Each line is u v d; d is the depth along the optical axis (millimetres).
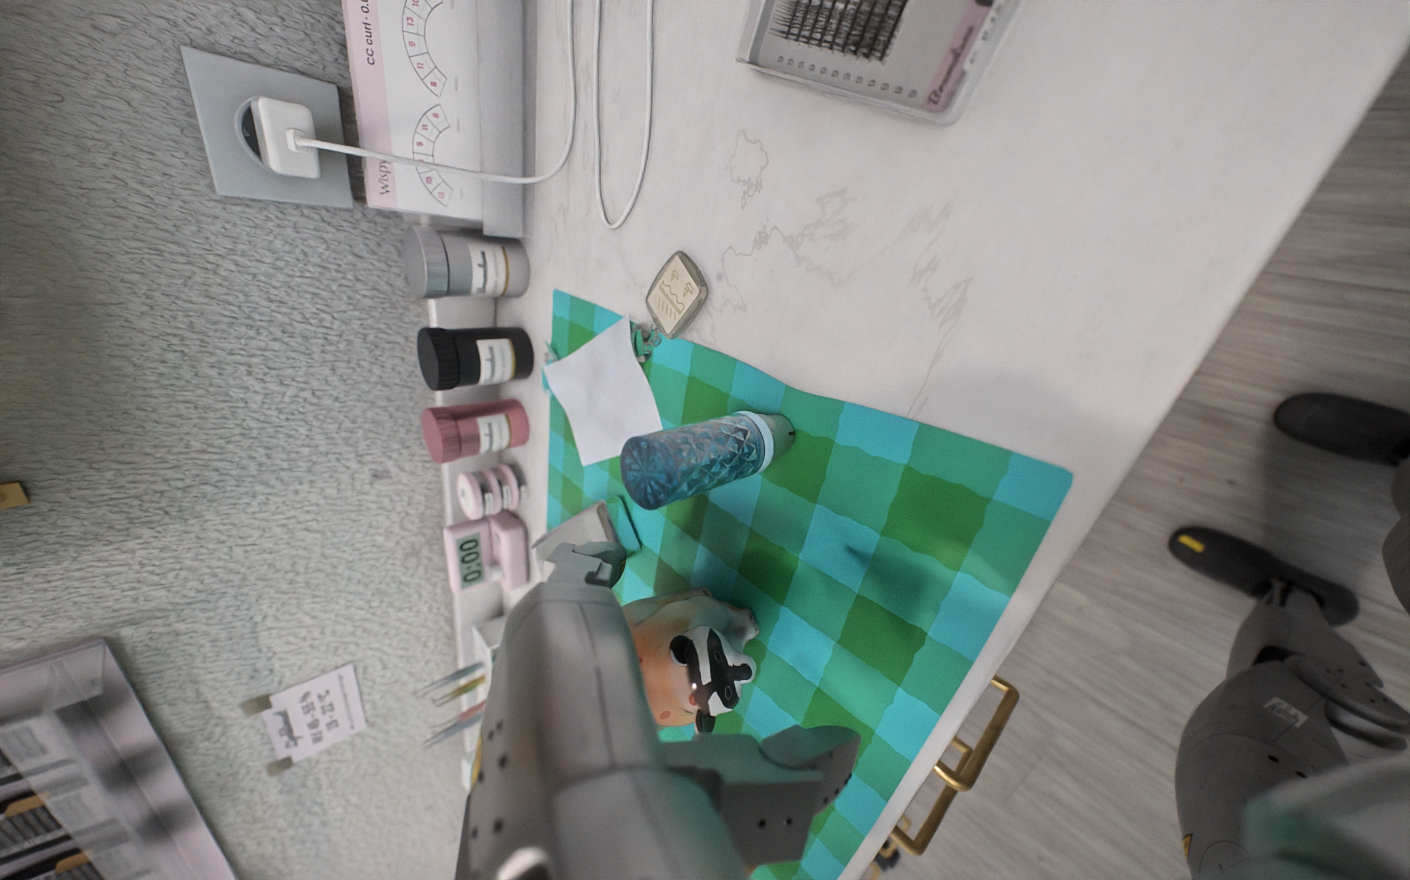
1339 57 118
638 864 83
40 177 287
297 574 482
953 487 203
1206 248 140
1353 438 643
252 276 366
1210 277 140
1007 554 194
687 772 137
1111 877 1000
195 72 302
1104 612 913
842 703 271
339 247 393
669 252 295
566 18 318
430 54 335
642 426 350
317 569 493
